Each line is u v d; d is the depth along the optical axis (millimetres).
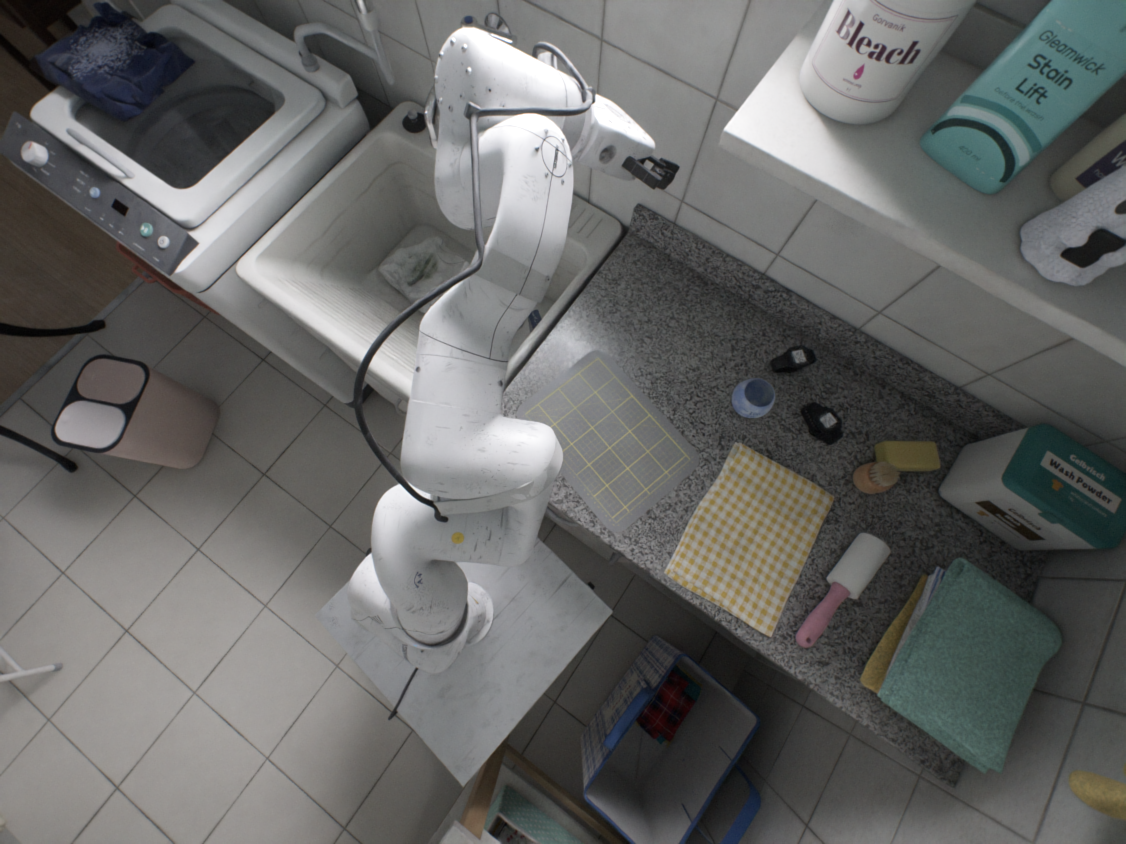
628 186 918
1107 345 410
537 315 1154
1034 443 724
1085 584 744
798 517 833
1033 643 683
